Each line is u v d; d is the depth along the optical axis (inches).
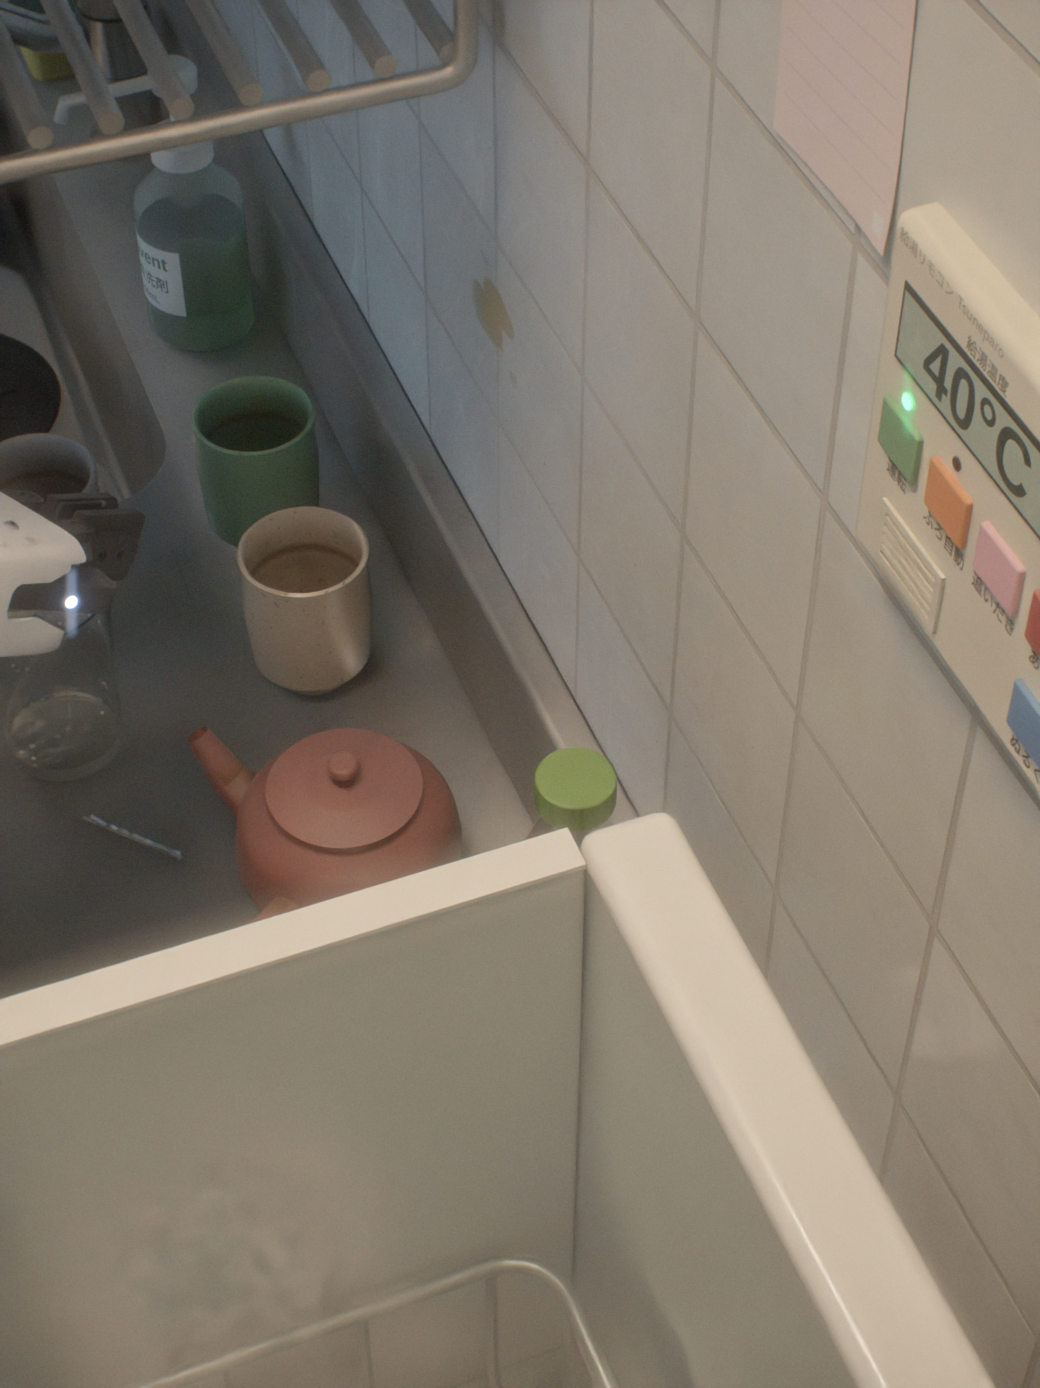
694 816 38.07
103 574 37.13
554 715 42.63
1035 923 27.06
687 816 38.42
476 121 39.38
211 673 48.19
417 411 48.51
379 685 48.00
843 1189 22.82
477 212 40.71
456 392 45.18
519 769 45.16
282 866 41.46
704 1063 23.89
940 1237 32.56
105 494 39.72
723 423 32.26
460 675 47.77
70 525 37.83
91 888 44.26
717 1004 24.34
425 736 47.03
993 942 28.31
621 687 40.01
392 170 45.36
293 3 49.42
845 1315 21.91
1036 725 24.49
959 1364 21.55
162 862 44.71
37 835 45.15
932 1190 32.38
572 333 37.49
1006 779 26.79
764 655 33.11
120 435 61.40
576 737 42.26
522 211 38.29
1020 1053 28.41
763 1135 23.24
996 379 23.52
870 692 29.86
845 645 30.24
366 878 41.28
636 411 35.55
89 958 43.12
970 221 24.16
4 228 70.88
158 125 34.75
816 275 28.10
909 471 25.78
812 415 29.30
